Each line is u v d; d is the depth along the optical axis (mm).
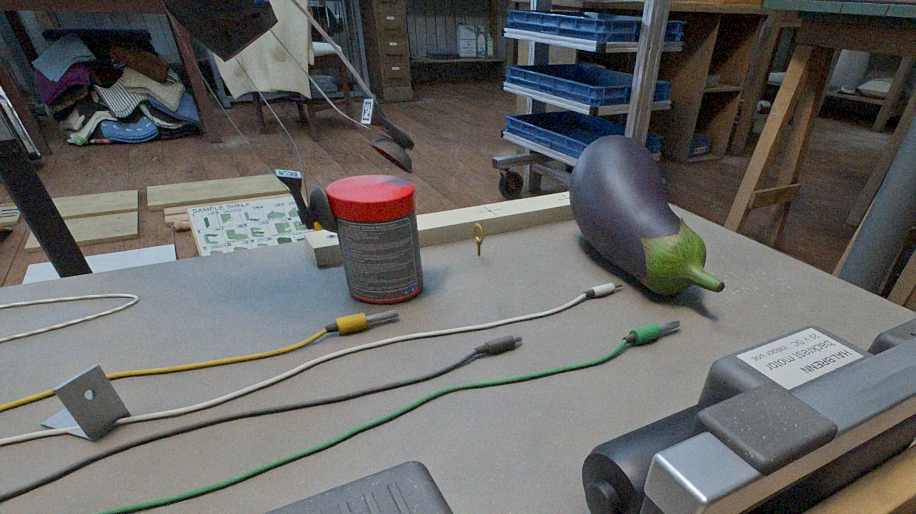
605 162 518
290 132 3284
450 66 5317
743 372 279
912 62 3809
